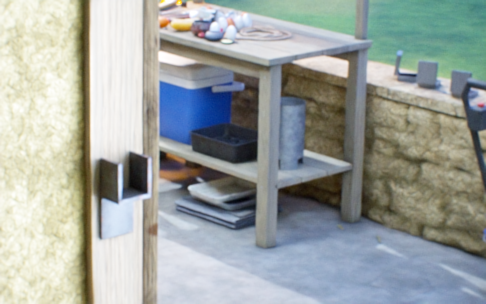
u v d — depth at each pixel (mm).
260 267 5452
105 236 2070
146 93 2158
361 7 5742
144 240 2223
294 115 5728
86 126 2023
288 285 5274
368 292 5223
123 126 2055
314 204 6216
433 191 5719
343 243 5738
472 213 5572
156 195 2213
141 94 2065
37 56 1945
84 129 2029
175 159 6834
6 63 1913
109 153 2048
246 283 5288
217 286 5253
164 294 5164
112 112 2035
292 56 5479
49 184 2008
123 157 2068
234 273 5386
